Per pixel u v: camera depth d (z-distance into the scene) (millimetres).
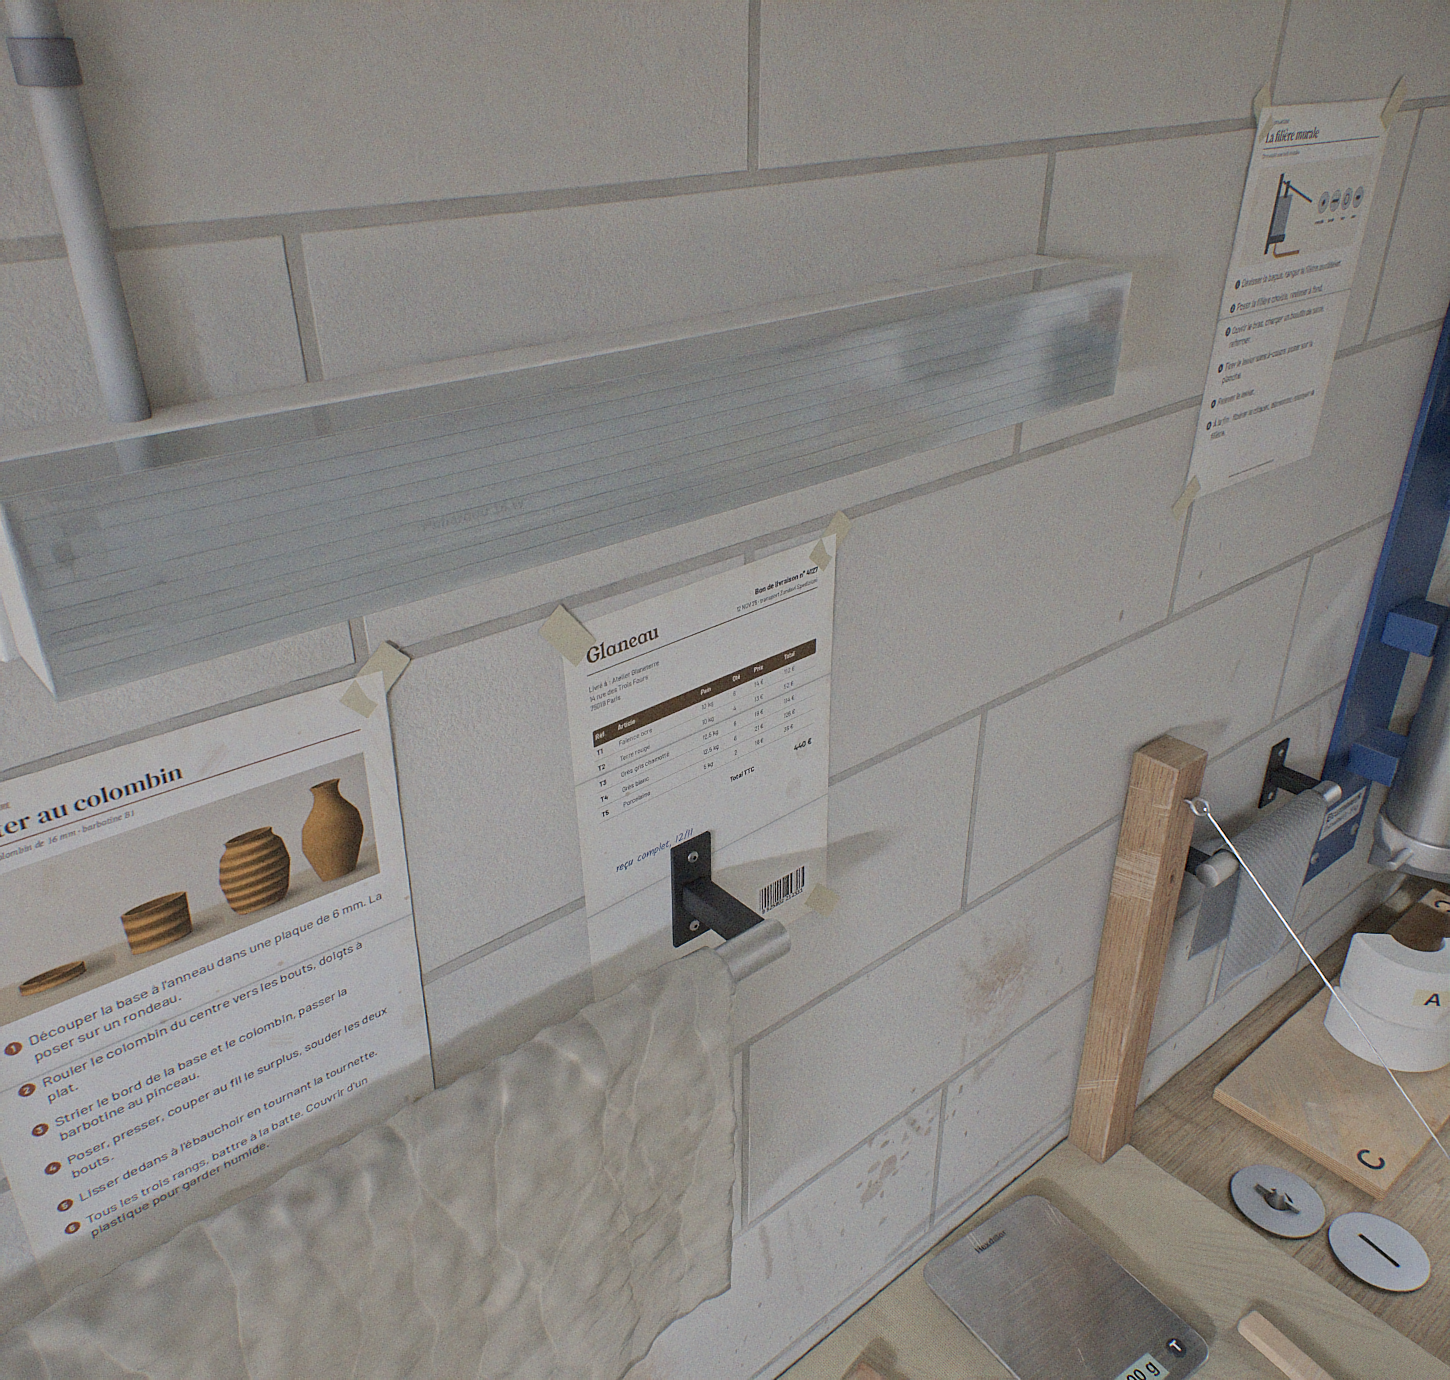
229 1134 657
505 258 575
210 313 502
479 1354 717
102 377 473
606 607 690
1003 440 868
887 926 1006
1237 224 955
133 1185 630
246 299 509
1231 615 1197
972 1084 1210
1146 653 1117
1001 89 742
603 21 565
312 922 640
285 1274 594
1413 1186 1414
